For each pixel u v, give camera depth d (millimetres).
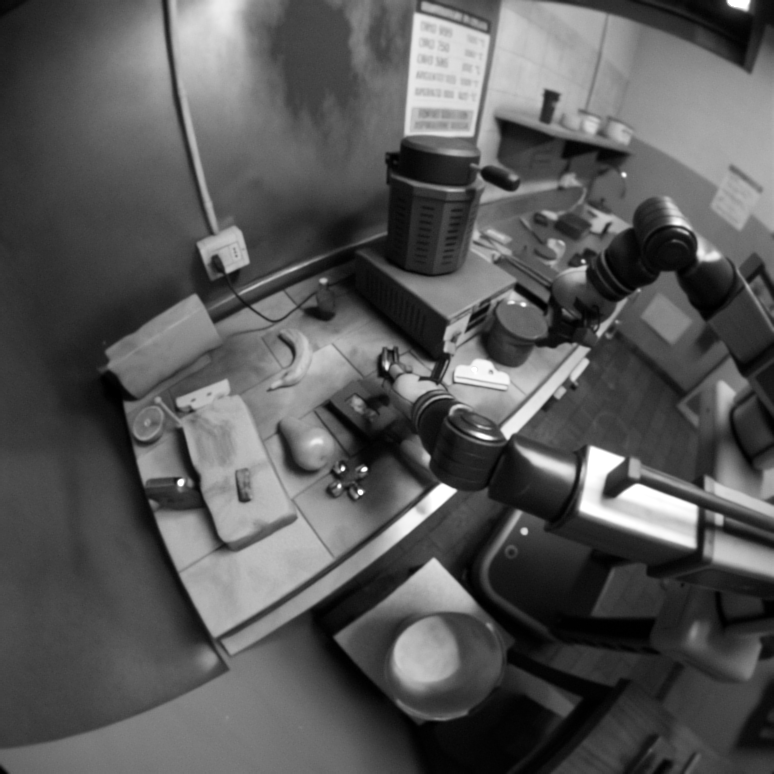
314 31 339
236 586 359
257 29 283
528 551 1000
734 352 234
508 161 977
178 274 550
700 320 1466
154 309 556
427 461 450
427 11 386
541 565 966
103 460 386
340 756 297
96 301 439
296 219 662
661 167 1188
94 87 187
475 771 486
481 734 593
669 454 1526
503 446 254
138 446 467
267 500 383
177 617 312
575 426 1633
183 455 469
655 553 187
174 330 505
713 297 205
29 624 83
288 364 600
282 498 388
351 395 536
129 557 307
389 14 366
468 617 556
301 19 305
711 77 526
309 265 761
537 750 308
